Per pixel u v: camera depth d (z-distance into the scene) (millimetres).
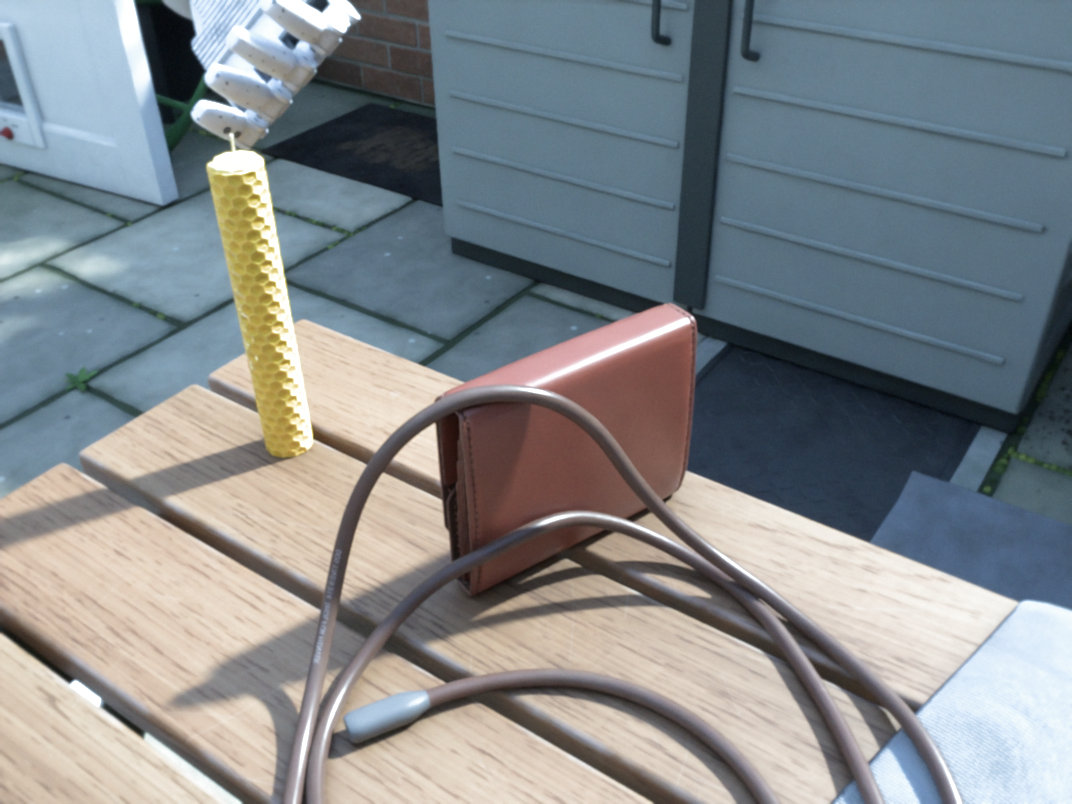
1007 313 1524
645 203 1802
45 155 2494
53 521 431
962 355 1598
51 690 360
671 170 1738
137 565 409
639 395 383
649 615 383
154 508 449
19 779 331
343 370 520
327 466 458
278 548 416
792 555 408
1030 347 1529
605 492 398
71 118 2391
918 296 1592
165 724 348
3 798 326
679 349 385
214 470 457
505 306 2006
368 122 2793
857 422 1676
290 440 458
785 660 375
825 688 348
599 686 352
